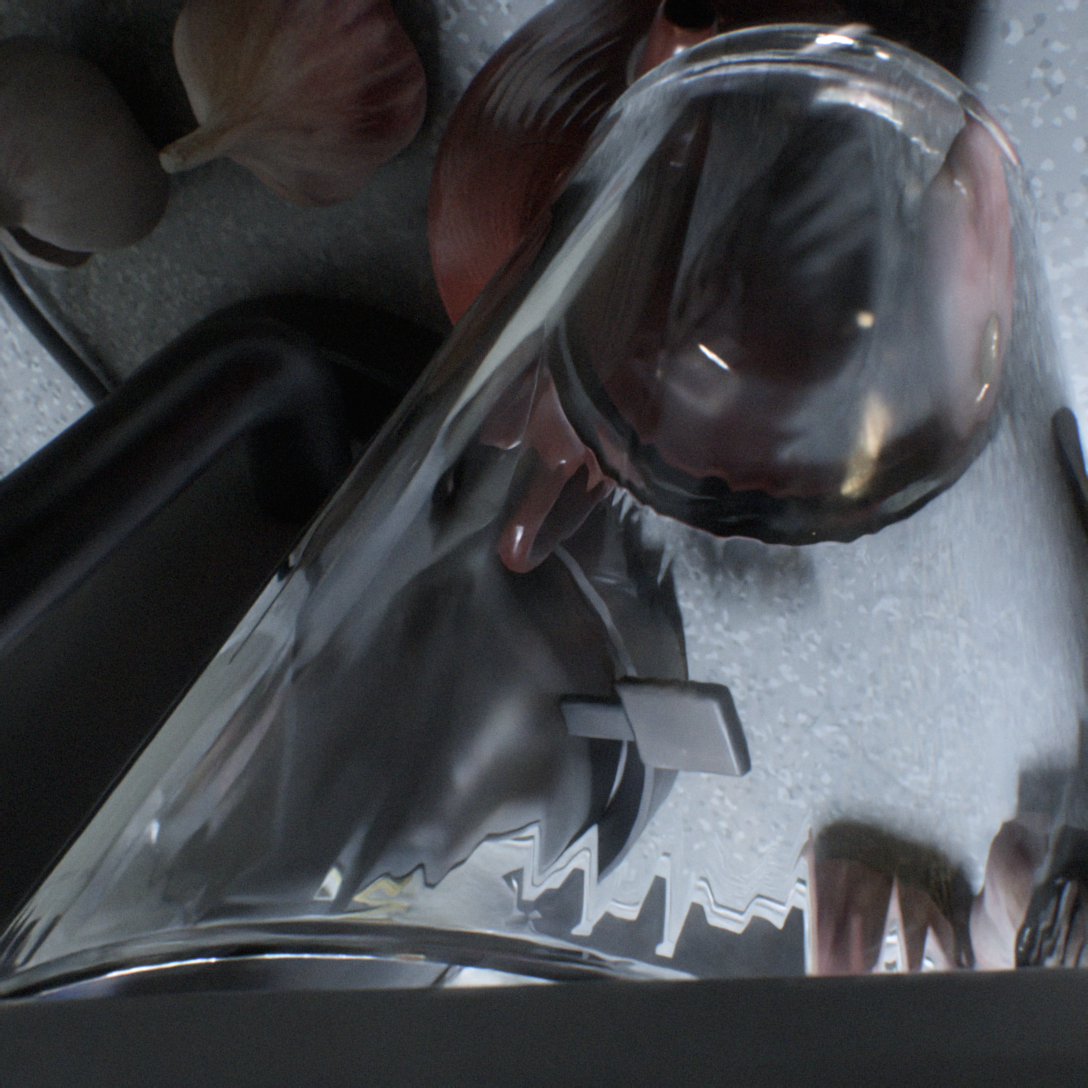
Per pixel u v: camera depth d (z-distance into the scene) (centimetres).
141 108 42.2
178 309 45.7
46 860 32.4
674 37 25.2
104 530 29.8
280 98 35.1
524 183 27.5
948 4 30.3
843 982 5.0
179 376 31.5
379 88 35.1
